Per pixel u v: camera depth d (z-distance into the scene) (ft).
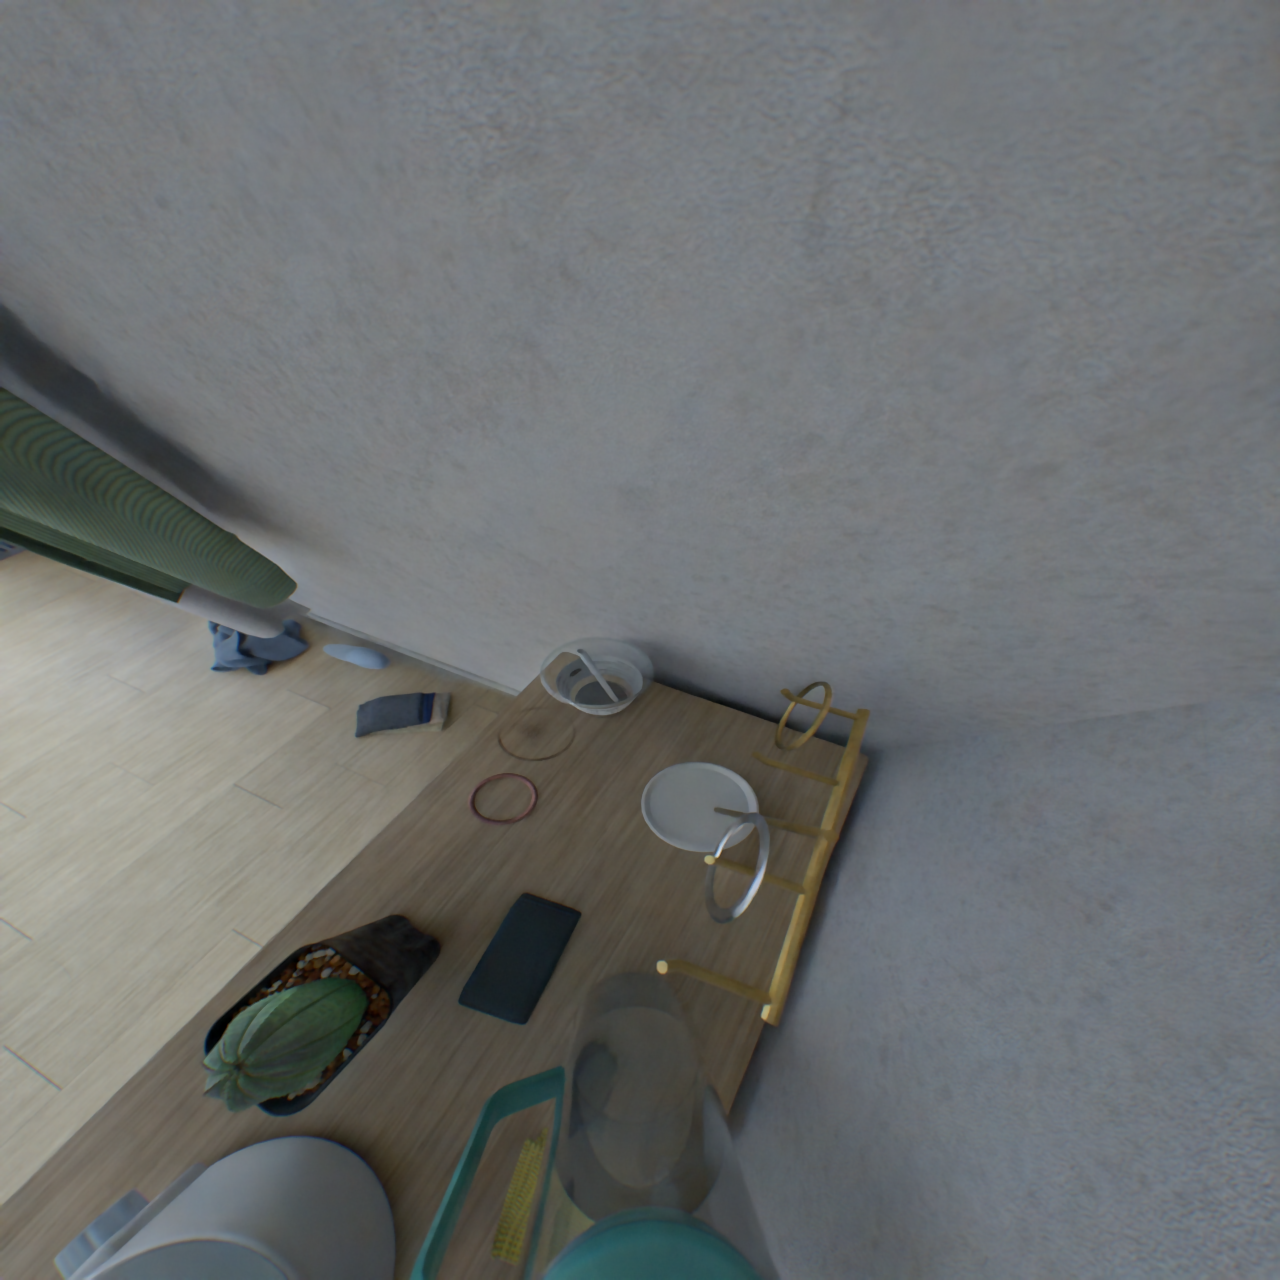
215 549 1.578
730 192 0.350
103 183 0.566
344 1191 0.828
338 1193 0.820
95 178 0.563
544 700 1.586
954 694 0.982
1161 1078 0.482
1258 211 0.269
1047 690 0.831
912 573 0.675
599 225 0.405
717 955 1.145
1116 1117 0.492
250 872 3.290
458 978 1.103
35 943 3.001
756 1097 1.002
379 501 1.184
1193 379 0.351
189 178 0.514
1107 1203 0.459
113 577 1.620
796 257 0.373
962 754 1.144
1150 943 0.564
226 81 0.409
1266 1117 0.409
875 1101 0.750
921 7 0.249
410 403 0.748
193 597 2.821
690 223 0.378
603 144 0.352
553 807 1.360
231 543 1.626
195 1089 0.975
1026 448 0.446
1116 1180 0.463
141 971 2.924
